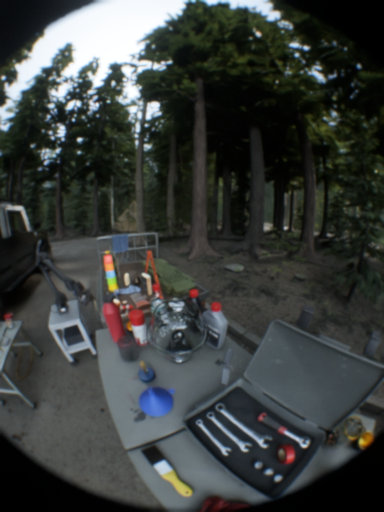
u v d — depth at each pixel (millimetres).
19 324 593
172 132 5886
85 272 3045
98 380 761
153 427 202
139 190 6414
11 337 431
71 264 3505
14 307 1164
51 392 440
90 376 772
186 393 337
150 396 273
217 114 3876
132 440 144
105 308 497
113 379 350
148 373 389
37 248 2365
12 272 1271
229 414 231
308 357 223
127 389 324
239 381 335
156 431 190
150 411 247
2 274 984
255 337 1259
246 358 476
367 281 1024
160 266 1732
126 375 382
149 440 156
